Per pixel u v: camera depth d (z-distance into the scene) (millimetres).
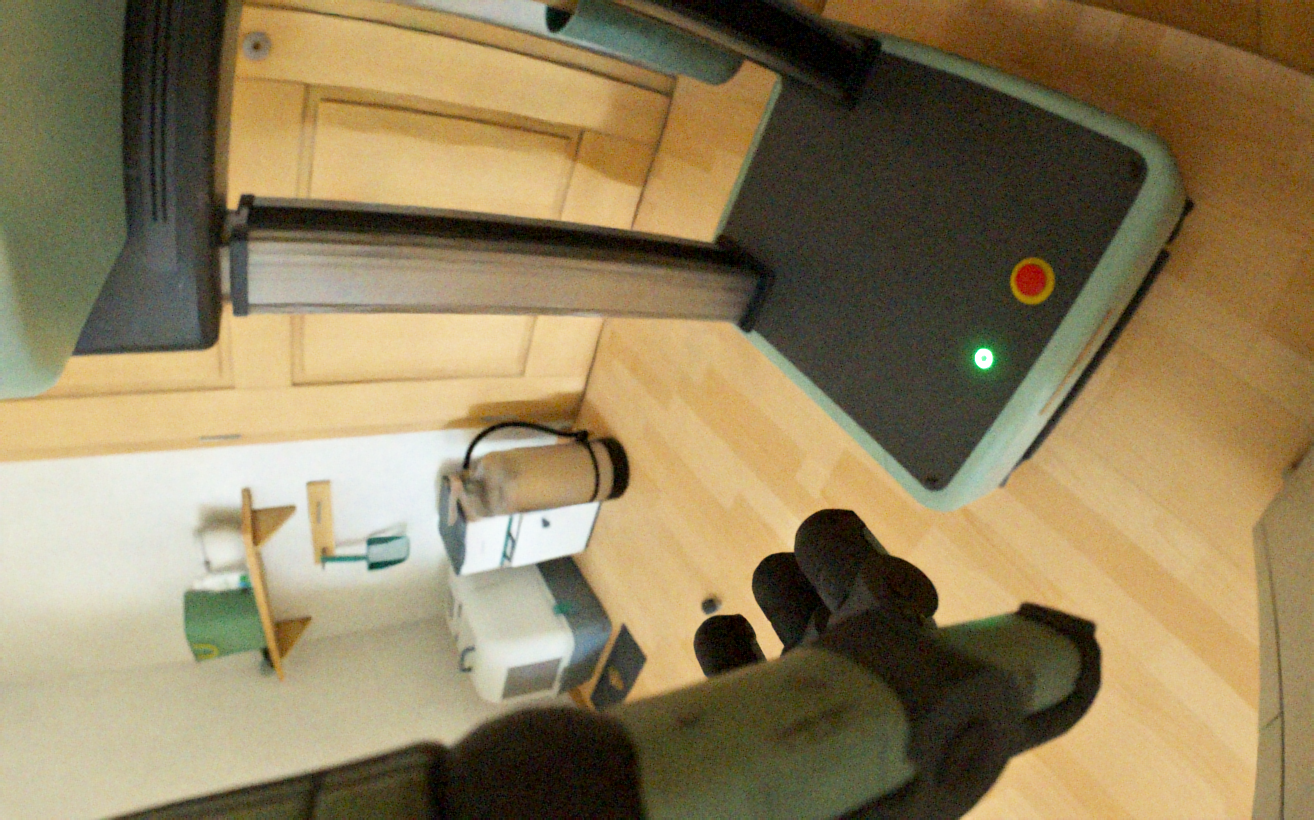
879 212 661
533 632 1622
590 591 1830
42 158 175
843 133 690
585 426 1806
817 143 725
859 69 646
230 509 1339
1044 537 738
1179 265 568
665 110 1368
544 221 691
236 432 1215
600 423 1730
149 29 262
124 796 1068
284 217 476
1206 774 514
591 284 662
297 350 1215
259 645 1443
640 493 1579
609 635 1760
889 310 662
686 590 1437
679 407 1420
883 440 680
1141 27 550
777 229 796
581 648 1693
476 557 1584
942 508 622
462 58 1046
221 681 1501
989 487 630
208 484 1264
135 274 351
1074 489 702
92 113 229
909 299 639
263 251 440
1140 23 550
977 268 567
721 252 838
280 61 857
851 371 713
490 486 1393
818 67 618
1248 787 464
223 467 1267
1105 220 451
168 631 1404
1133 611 626
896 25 859
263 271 449
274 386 1216
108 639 1281
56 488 1003
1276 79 429
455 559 1564
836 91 656
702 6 503
